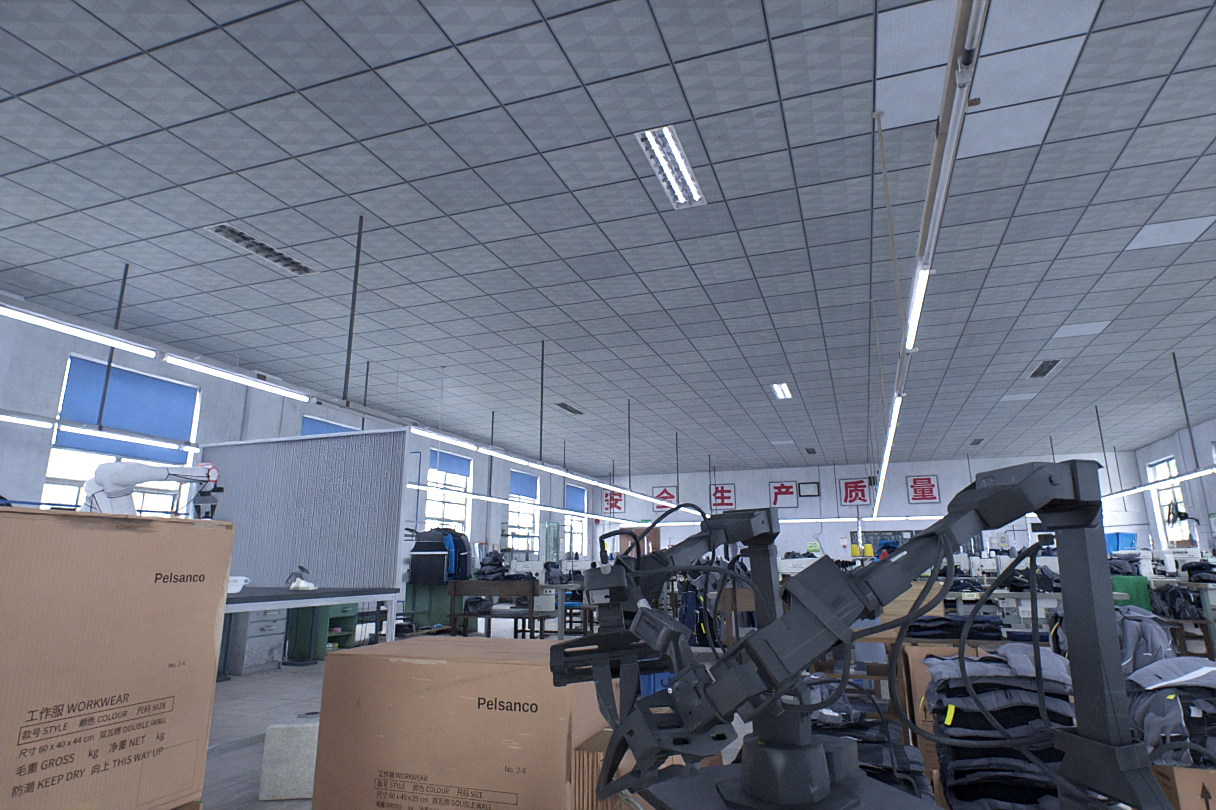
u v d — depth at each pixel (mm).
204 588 1134
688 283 7756
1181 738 2037
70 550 940
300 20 3980
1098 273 7547
